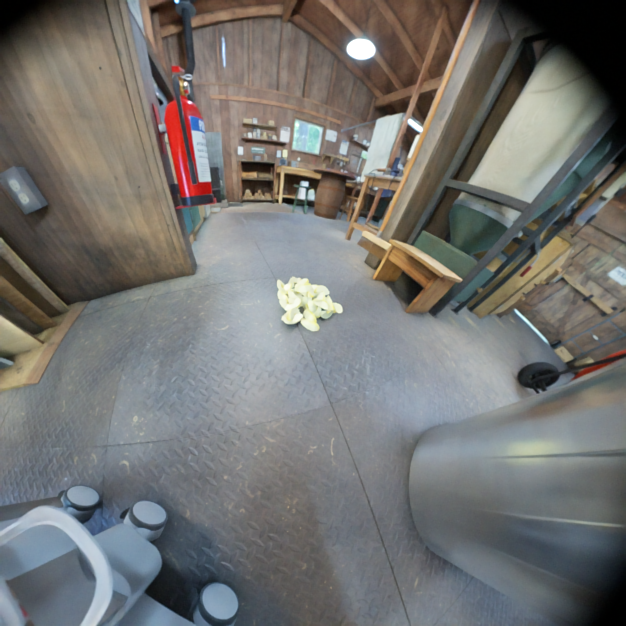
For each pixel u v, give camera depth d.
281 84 1.125
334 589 0.130
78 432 0.231
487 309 0.730
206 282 0.613
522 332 0.930
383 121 1.132
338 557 0.166
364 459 0.278
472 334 0.626
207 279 0.628
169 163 0.315
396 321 0.571
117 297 0.540
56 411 0.241
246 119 1.522
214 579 0.135
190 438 0.281
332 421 0.327
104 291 0.525
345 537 0.188
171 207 0.391
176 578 0.125
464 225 0.398
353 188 2.746
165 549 0.151
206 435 0.289
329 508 0.222
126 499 0.186
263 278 0.653
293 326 0.490
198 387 0.349
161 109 0.259
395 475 0.253
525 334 0.925
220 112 1.367
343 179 1.581
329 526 0.202
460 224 0.414
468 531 0.094
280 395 0.356
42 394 0.253
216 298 0.549
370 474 0.258
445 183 0.366
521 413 0.106
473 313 0.825
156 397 0.320
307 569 0.155
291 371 0.396
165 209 0.388
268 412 0.331
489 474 0.106
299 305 0.498
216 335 0.445
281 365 0.404
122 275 0.512
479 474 0.119
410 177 0.437
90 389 0.299
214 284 0.606
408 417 0.334
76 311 0.463
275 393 0.358
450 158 0.303
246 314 0.506
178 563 0.141
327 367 0.411
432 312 0.658
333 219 2.150
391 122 1.052
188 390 0.341
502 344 0.638
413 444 0.292
